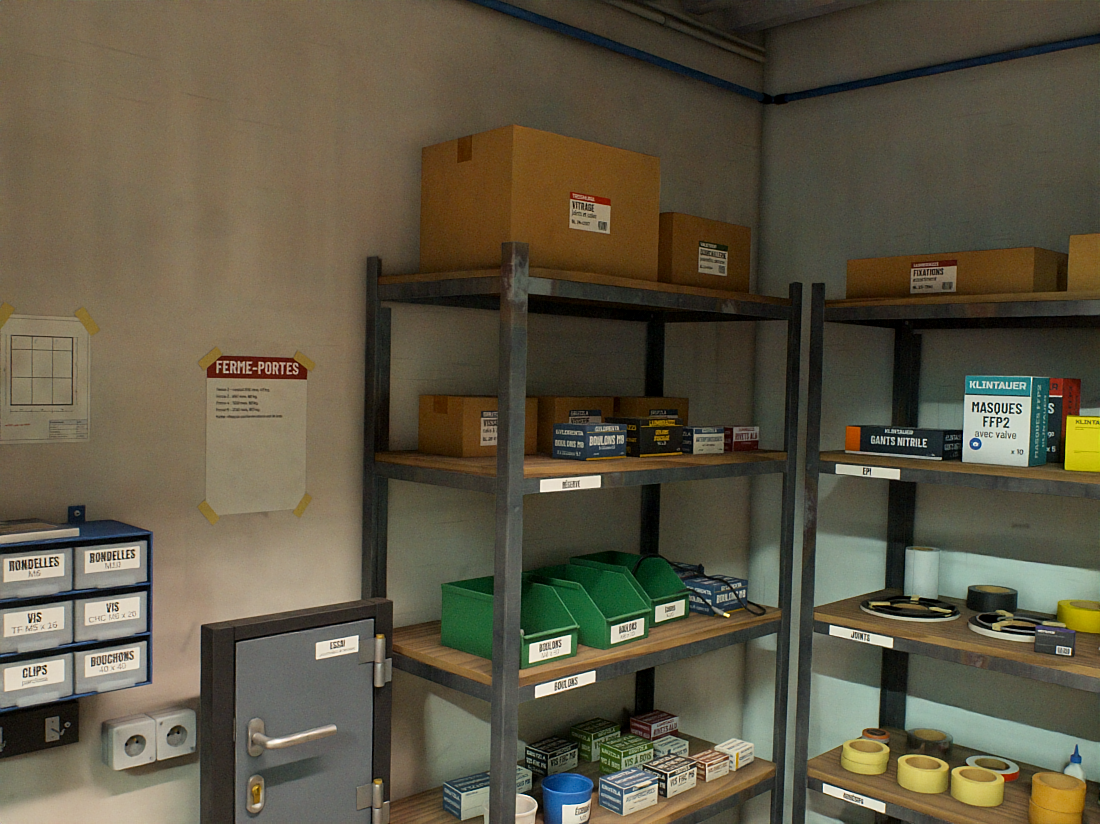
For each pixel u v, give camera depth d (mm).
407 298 2217
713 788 2371
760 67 3083
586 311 2600
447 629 2094
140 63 1805
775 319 2521
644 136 2736
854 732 2912
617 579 2260
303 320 2056
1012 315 2146
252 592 2006
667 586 2439
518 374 1851
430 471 2014
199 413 1914
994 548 2627
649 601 2291
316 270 2071
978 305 2197
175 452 1885
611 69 2636
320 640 1894
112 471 1807
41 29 1688
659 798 2308
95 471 1786
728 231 2429
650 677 2821
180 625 1907
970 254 2265
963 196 2672
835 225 2936
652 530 2810
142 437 1841
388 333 2190
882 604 2505
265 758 1826
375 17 2138
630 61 2685
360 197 2134
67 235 1735
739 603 2485
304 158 2040
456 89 2294
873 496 2864
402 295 2071
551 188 2004
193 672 1929
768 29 3084
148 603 1696
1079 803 2154
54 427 1734
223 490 1953
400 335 2221
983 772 2377
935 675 2742
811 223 2991
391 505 2226
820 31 2960
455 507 2349
